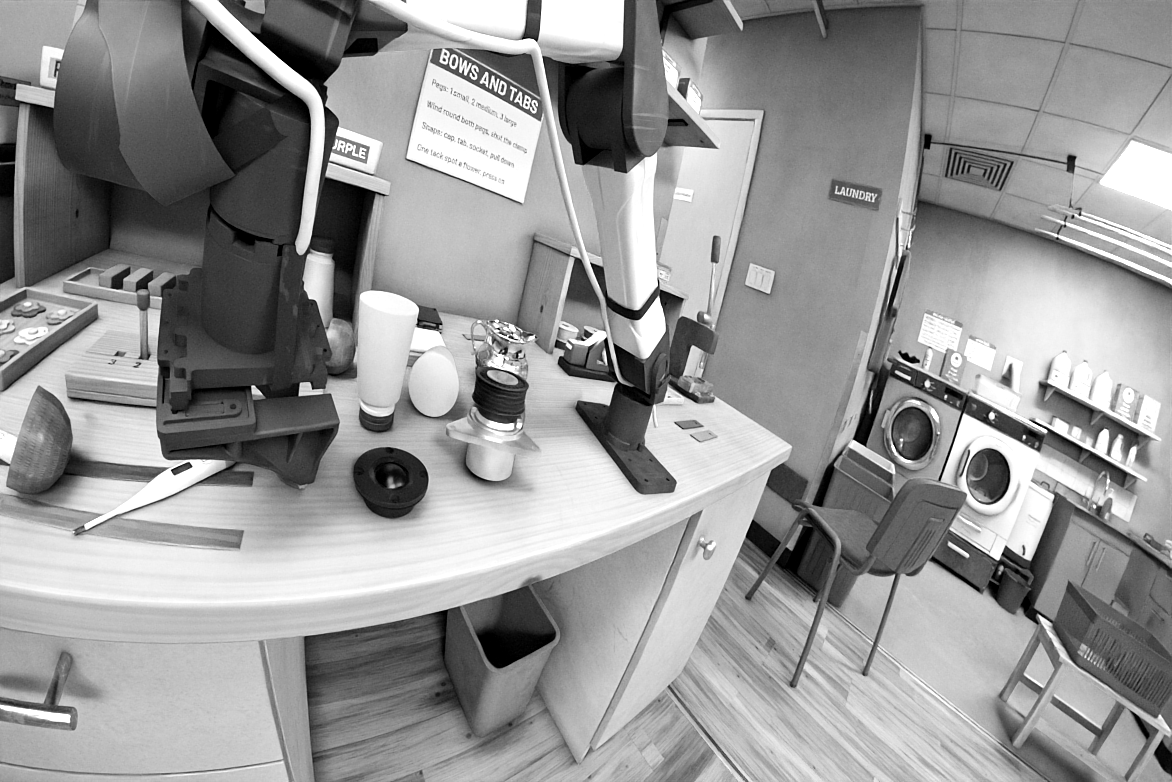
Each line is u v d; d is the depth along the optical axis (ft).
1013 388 6.158
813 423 5.429
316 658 2.234
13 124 0.480
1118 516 3.192
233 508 0.600
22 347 0.437
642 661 2.068
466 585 0.779
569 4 0.706
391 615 0.668
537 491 1.157
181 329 0.412
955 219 8.219
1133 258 3.179
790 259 6.056
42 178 0.613
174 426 0.368
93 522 0.350
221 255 0.408
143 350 0.690
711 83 7.746
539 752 2.298
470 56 2.237
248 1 1.361
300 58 0.400
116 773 0.331
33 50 0.497
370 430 1.089
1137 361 3.197
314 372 0.584
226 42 0.335
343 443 0.975
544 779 2.115
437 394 1.296
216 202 0.386
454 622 2.509
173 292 0.452
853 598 4.922
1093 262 4.453
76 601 0.256
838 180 5.339
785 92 6.225
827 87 5.501
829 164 5.489
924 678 3.265
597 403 1.964
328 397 0.637
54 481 0.319
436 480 1.018
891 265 5.626
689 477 1.592
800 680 3.341
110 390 0.563
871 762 2.301
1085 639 1.766
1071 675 2.515
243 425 0.453
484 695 2.128
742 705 3.006
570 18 0.719
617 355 1.520
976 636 3.993
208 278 0.420
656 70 0.890
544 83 0.718
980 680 3.049
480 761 2.104
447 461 1.121
